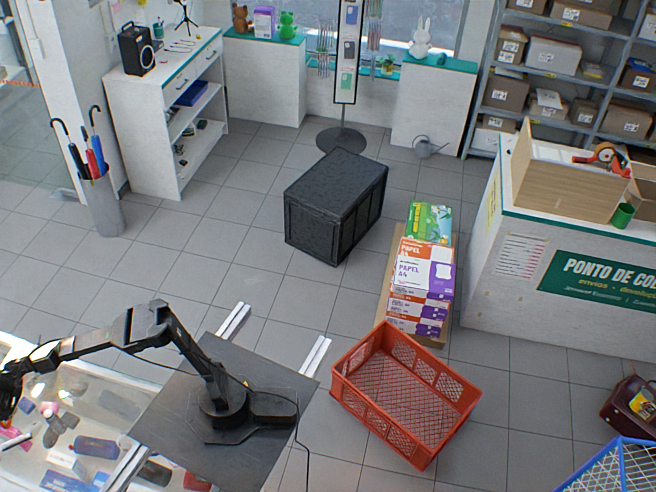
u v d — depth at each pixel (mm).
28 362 988
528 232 2243
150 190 3455
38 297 2792
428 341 2663
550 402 2472
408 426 2365
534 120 3587
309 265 3091
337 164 3140
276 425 1268
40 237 3140
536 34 3355
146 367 2521
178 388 1336
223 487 1151
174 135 3234
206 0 3979
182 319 2753
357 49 3422
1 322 2644
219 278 2980
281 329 2743
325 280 3011
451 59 3628
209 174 3687
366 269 3089
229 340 1493
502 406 2454
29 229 3188
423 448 2071
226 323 1508
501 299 2584
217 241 3199
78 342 1005
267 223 3340
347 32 3209
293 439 2294
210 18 4085
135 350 969
